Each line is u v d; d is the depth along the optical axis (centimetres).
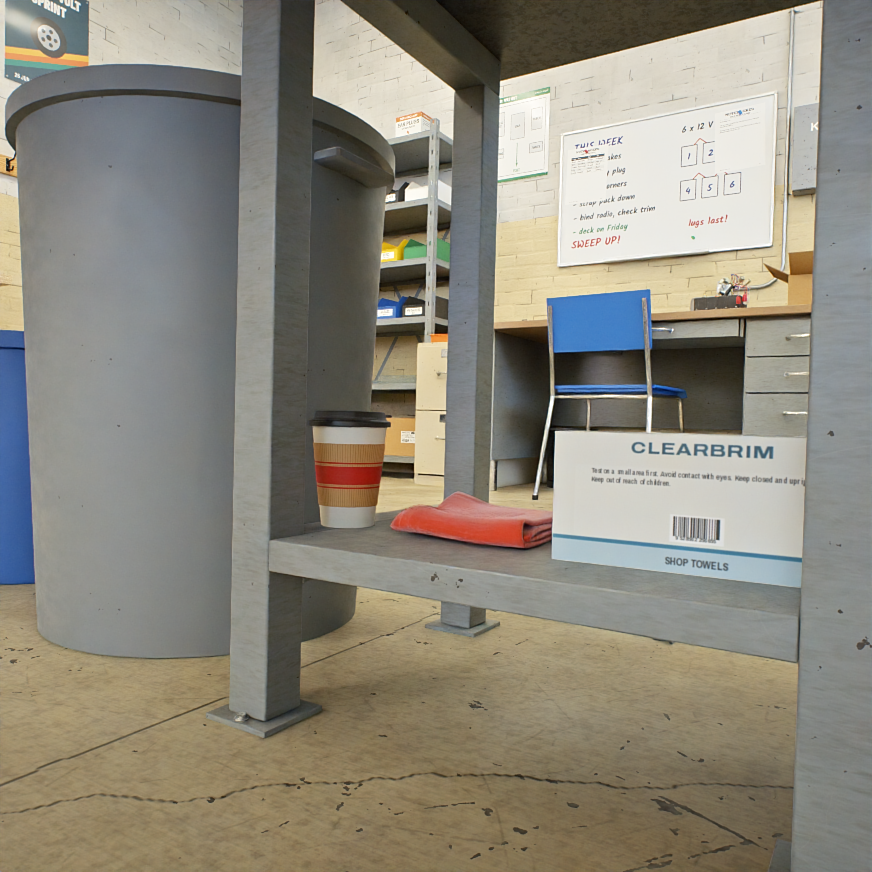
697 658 94.3
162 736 67.2
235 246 87.1
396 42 91.1
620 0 89.5
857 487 43.5
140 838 50.9
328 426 76.7
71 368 88.2
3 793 56.4
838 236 44.0
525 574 55.8
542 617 54.3
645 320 267.6
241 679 70.9
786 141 324.5
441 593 58.9
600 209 369.6
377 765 62.6
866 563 43.3
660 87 355.3
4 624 101.5
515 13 92.9
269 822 53.3
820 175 44.5
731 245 336.9
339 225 95.8
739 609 47.1
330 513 77.9
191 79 83.2
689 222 346.7
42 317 90.6
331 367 96.8
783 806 57.5
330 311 95.8
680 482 57.4
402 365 436.2
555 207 384.3
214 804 55.6
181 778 59.5
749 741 69.4
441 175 421.1
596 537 60.7
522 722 72.5
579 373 371.5
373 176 96.1
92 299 86.5
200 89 83.4
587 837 52.4
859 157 43.4
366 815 54.6
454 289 103.9
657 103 356.1
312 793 57.6
